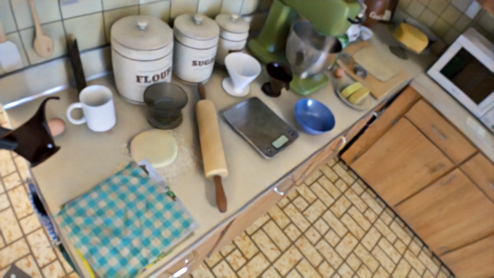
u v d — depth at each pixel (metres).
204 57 0.835
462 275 1.665
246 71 0.950
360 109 1.106
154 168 0.693
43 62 0.681
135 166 0.684
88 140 0.699
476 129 1.325
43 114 0.539
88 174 0.646
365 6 1.490
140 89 0.755
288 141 0.857
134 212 0.621
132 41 0.654
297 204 1.839
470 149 1.357
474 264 1.570
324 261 1.649
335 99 1.098
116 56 0.686
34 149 0.539
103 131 0.727
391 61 1.411
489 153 1.273
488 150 1.271
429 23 1.722
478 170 1.363
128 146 0.721
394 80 1.304
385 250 1.809
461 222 1.548
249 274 1.489
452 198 1.540
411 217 1.814
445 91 1.466
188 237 0.625
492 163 1.305
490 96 1.284
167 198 0.664
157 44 0.676
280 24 1.023
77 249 0.544
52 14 0.607
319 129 0.948
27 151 0.532
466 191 1.458
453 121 1.356
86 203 0.602
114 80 0.843
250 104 0.909
